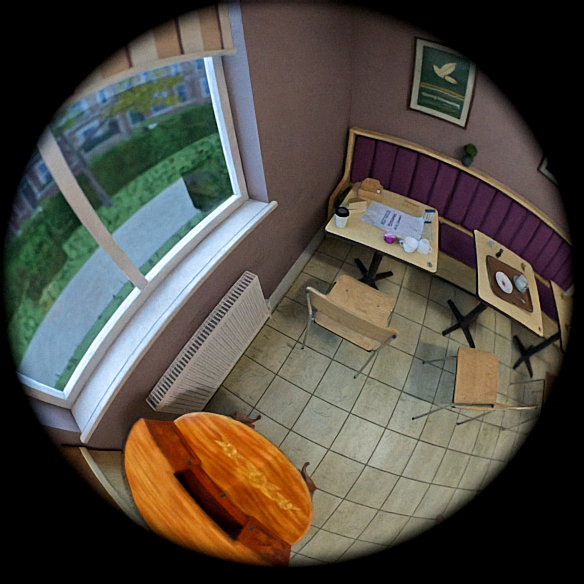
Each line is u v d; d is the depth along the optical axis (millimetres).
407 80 1024
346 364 1463
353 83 1293
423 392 1250
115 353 669
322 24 620
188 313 918
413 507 708
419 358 1411
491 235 1399
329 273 1950
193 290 848
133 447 413
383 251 1096
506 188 1064
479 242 1107
